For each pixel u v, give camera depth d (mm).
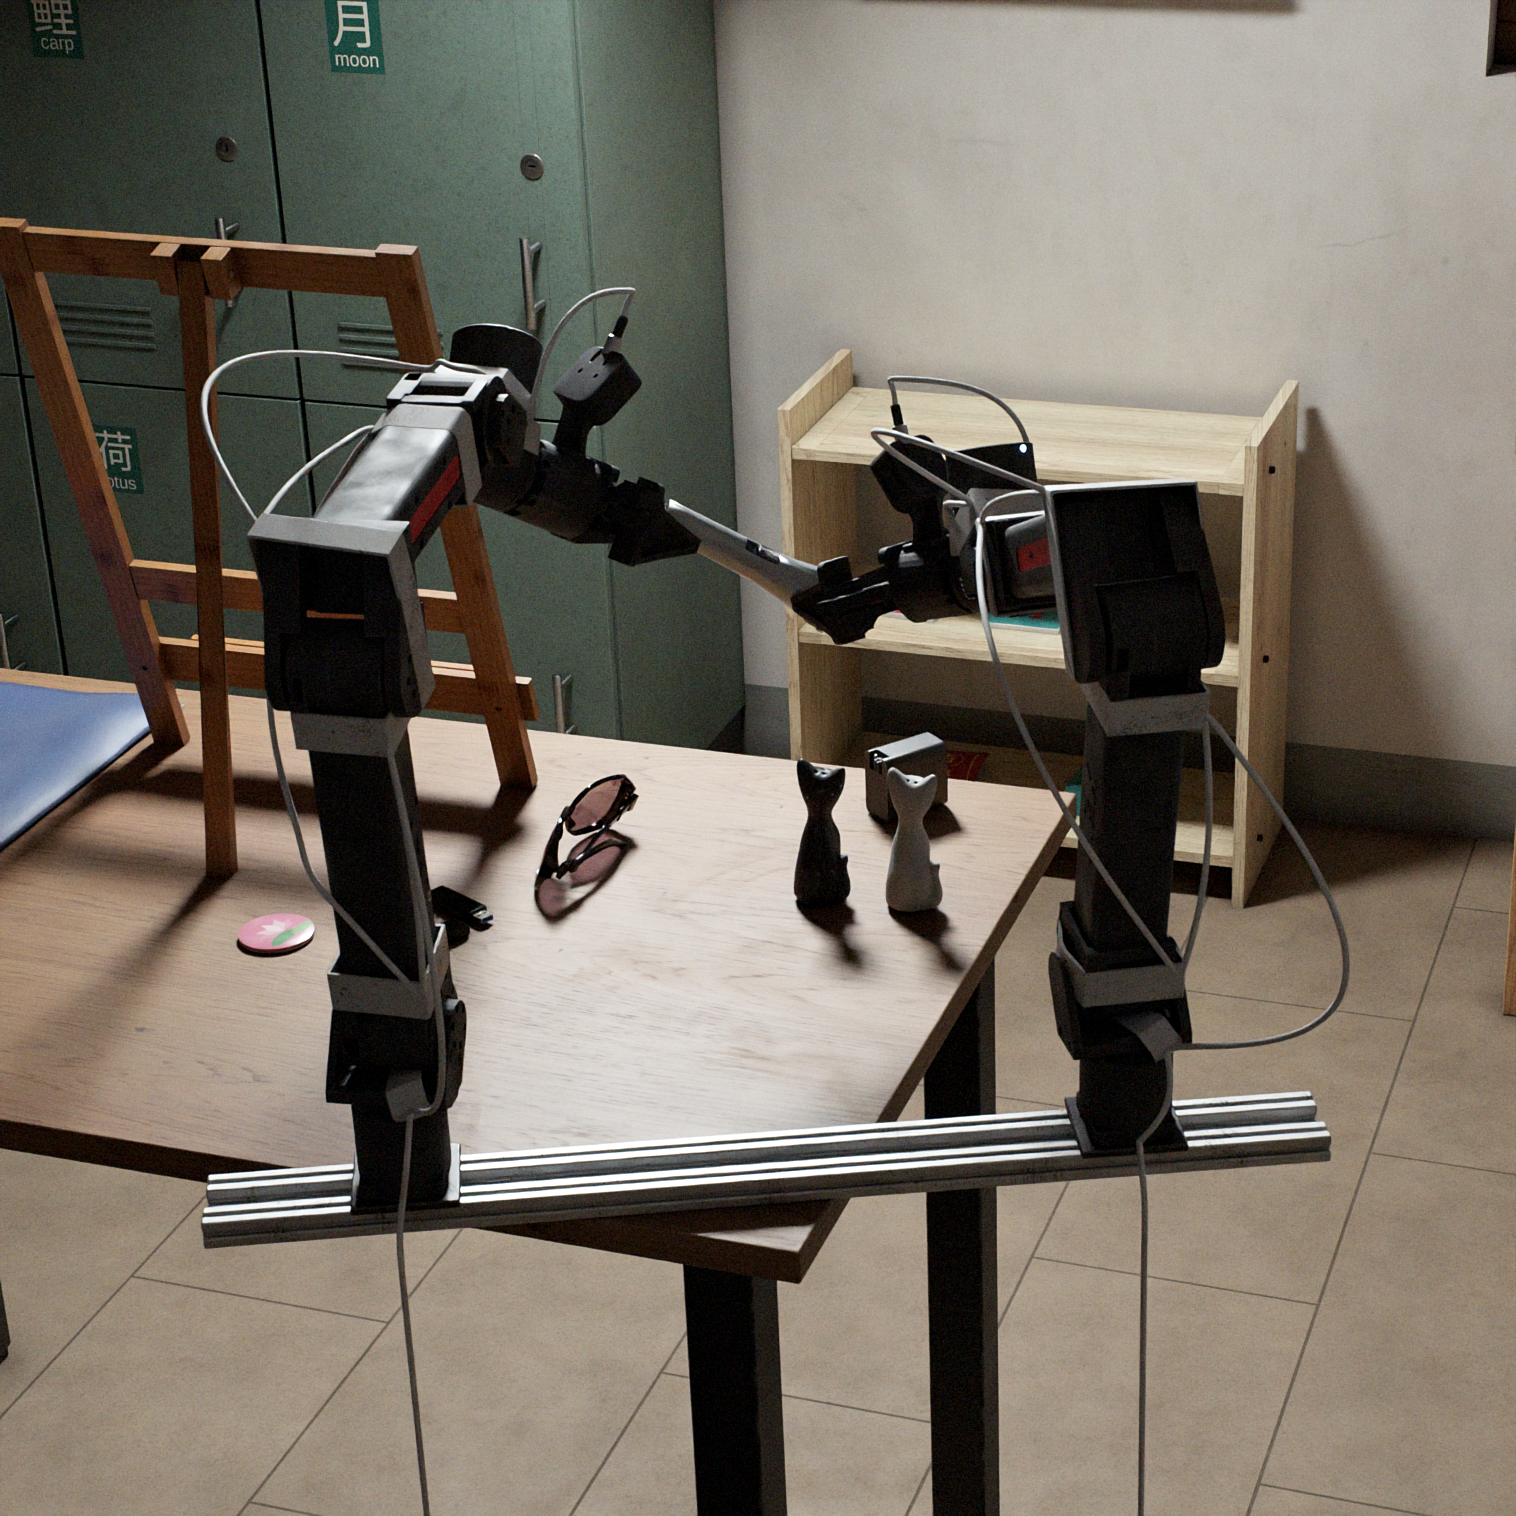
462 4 3634
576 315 3752
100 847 2576
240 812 2625
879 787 2552
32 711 2822
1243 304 3941
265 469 3993
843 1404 3088
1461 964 3835
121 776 2699
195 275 2376
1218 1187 3411
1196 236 3925
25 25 3842
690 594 4169
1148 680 1919
